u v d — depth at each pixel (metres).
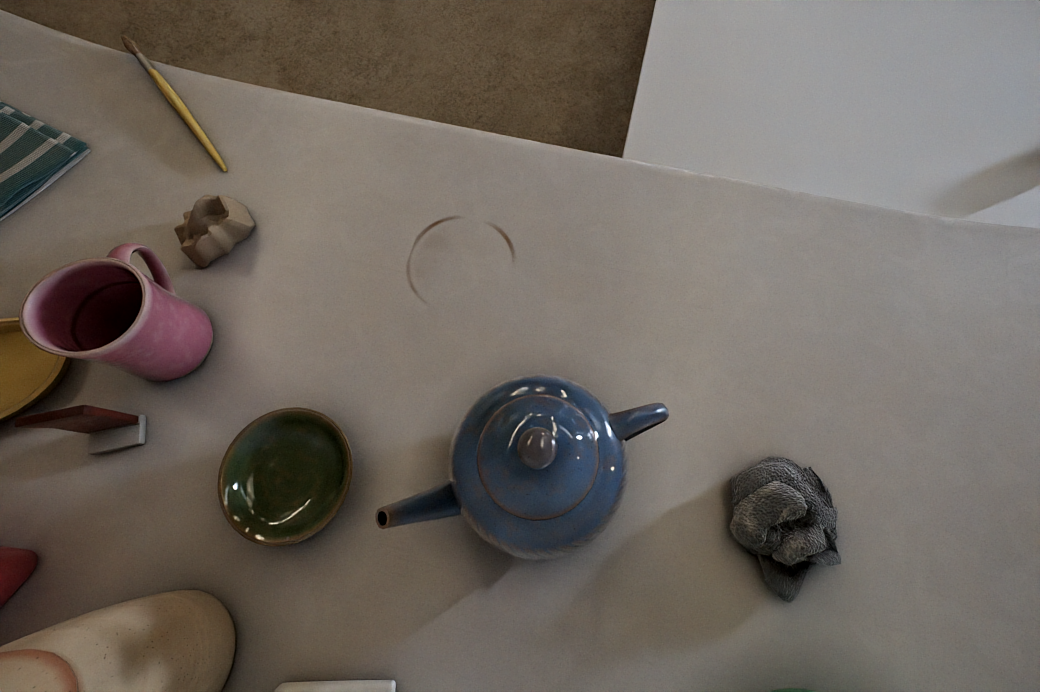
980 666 0.420
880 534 0.445
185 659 0.366
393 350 0.502
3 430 0.487
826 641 0.422
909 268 0.518
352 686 0.406
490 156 0.568
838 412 0.477
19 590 0.448
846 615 0.427
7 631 0.441
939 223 0.533
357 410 0.485
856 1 0.762
